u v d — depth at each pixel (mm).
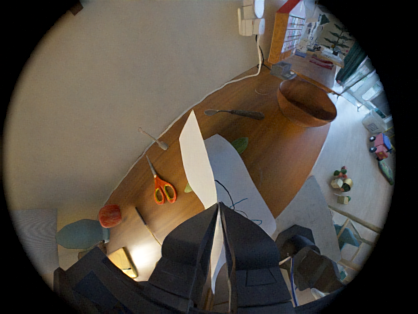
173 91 232
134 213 228
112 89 128
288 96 168
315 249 93
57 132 80
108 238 228
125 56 97
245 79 264
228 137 209
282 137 162
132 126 229
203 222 50
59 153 100
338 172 384
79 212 231
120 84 133
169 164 240
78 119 108
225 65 244
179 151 243
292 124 160
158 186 221
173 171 229
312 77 162
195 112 276
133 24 57
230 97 252
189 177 145
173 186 210
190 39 132
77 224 148
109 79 110
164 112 269
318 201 182
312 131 134
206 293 465
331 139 536
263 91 220
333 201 377
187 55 165
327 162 517
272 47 197
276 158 156
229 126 218
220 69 250
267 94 211
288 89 157
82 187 200
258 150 175
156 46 114
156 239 172
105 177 263
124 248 190
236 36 158
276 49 192
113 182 308
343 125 455
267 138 175
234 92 255
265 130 182
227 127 219
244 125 205
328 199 415
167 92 224
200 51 169
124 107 177
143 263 159
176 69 184
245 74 276
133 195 252
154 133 303
